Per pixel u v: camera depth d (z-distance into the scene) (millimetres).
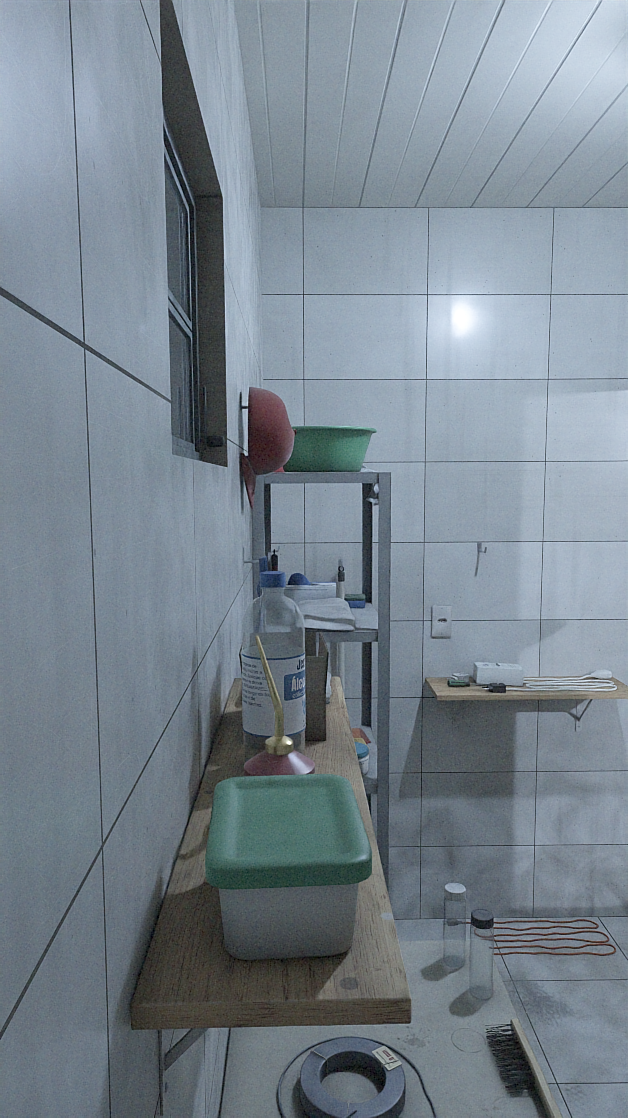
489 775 2977
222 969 573
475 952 1510
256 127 2122
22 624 335
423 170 2415
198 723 924
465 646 2917
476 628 2911
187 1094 824
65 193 404
